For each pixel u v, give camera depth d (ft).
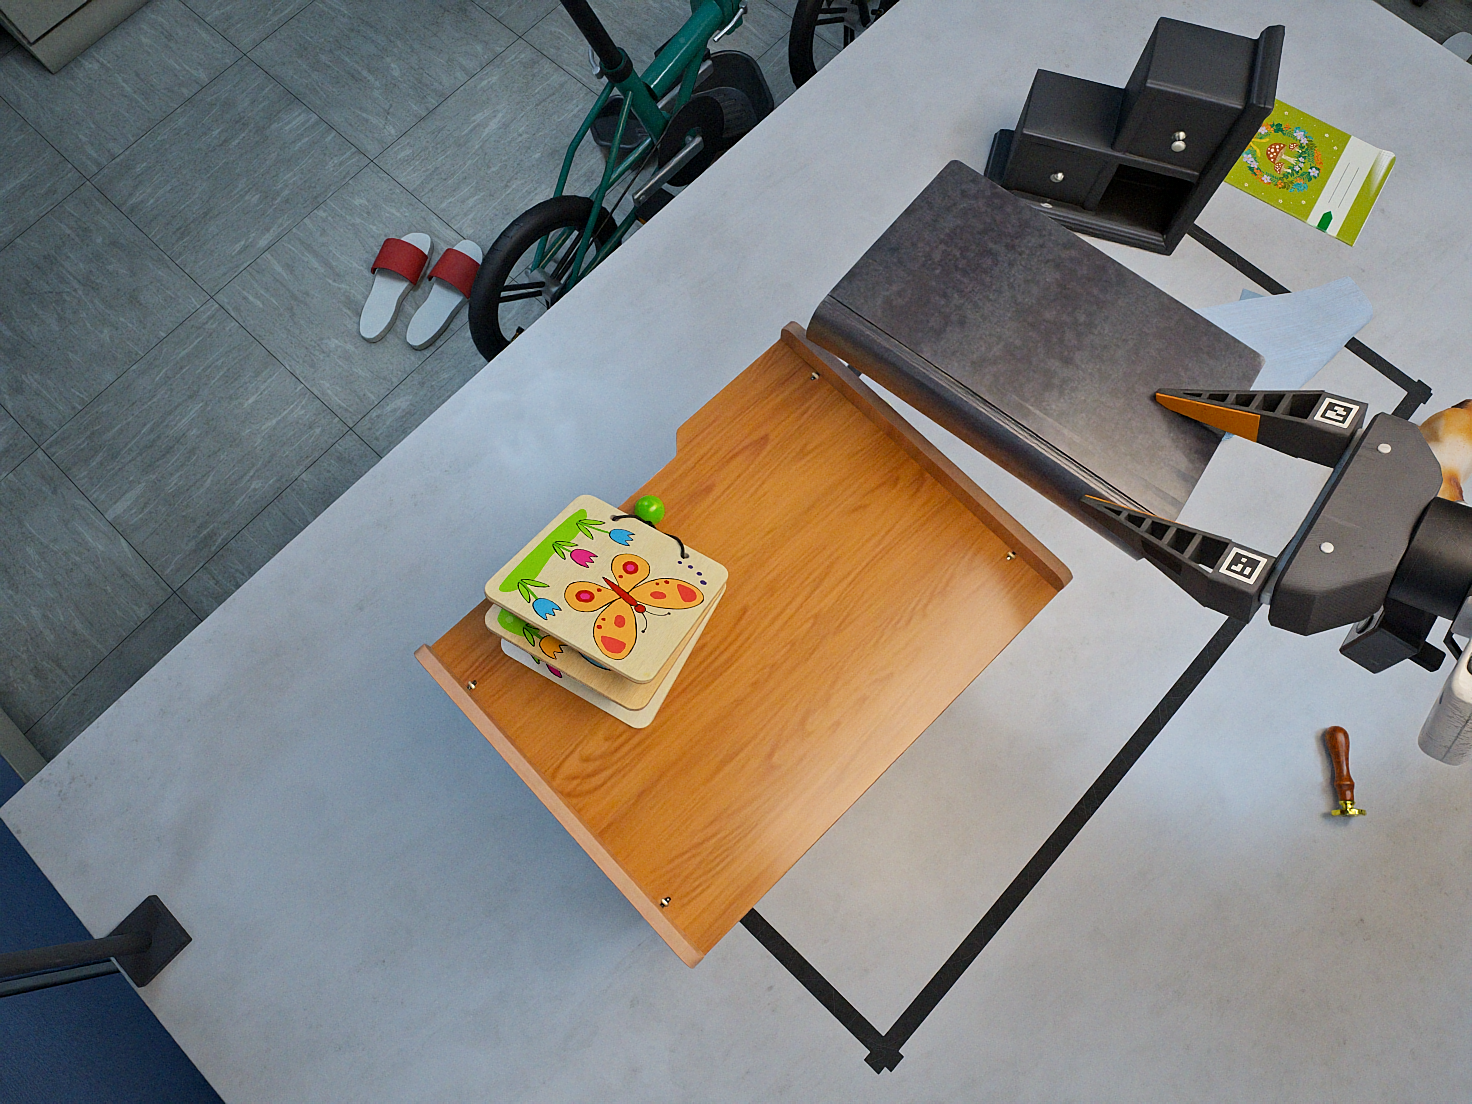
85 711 5.608
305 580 3.242
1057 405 1.770
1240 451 3.339
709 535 2.034
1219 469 3.321
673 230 3.613
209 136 6.759
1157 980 2.861
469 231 6.505
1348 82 3.784
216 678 3.151
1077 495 1.732
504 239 5.164
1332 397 1.623
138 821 3.023
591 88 6.831
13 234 6.552
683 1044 2.827
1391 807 2.994
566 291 5.619
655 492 2.062
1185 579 1.585
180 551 5.882
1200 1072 2.788
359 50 6.957
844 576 2.005
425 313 6.256
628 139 6.567
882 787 3.031
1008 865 2.960
